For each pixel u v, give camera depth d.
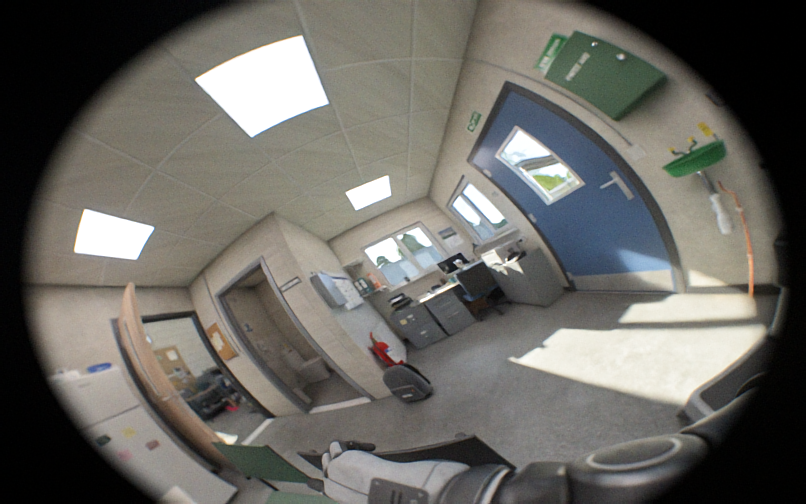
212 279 1.398
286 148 0.846
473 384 1.020
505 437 0.404
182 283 1.244
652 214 0.363
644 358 0.287
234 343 1.305
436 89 0.695
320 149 1.044
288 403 1.254
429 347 2.192
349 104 0.675
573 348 0.763
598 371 0.459
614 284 0.861
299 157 1.014
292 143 0.829
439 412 0.834
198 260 1.230
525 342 1.203
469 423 0.620
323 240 2.848
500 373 0.994
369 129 1.032
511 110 0.629
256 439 0.662
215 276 1.403
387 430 0.767
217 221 1.048
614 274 0.833
